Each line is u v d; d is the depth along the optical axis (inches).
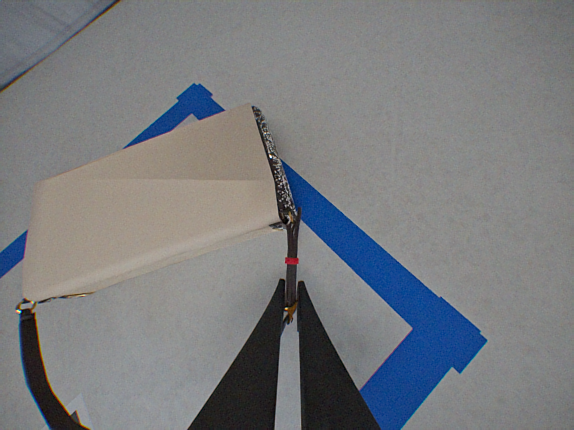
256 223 5.74
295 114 9.13
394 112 8.36
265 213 5.66
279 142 8.83
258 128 6.69
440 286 6.33
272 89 9.78
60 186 7.19
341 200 7.64
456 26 9.12
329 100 9.06
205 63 11.09
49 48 13.73
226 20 11.89
